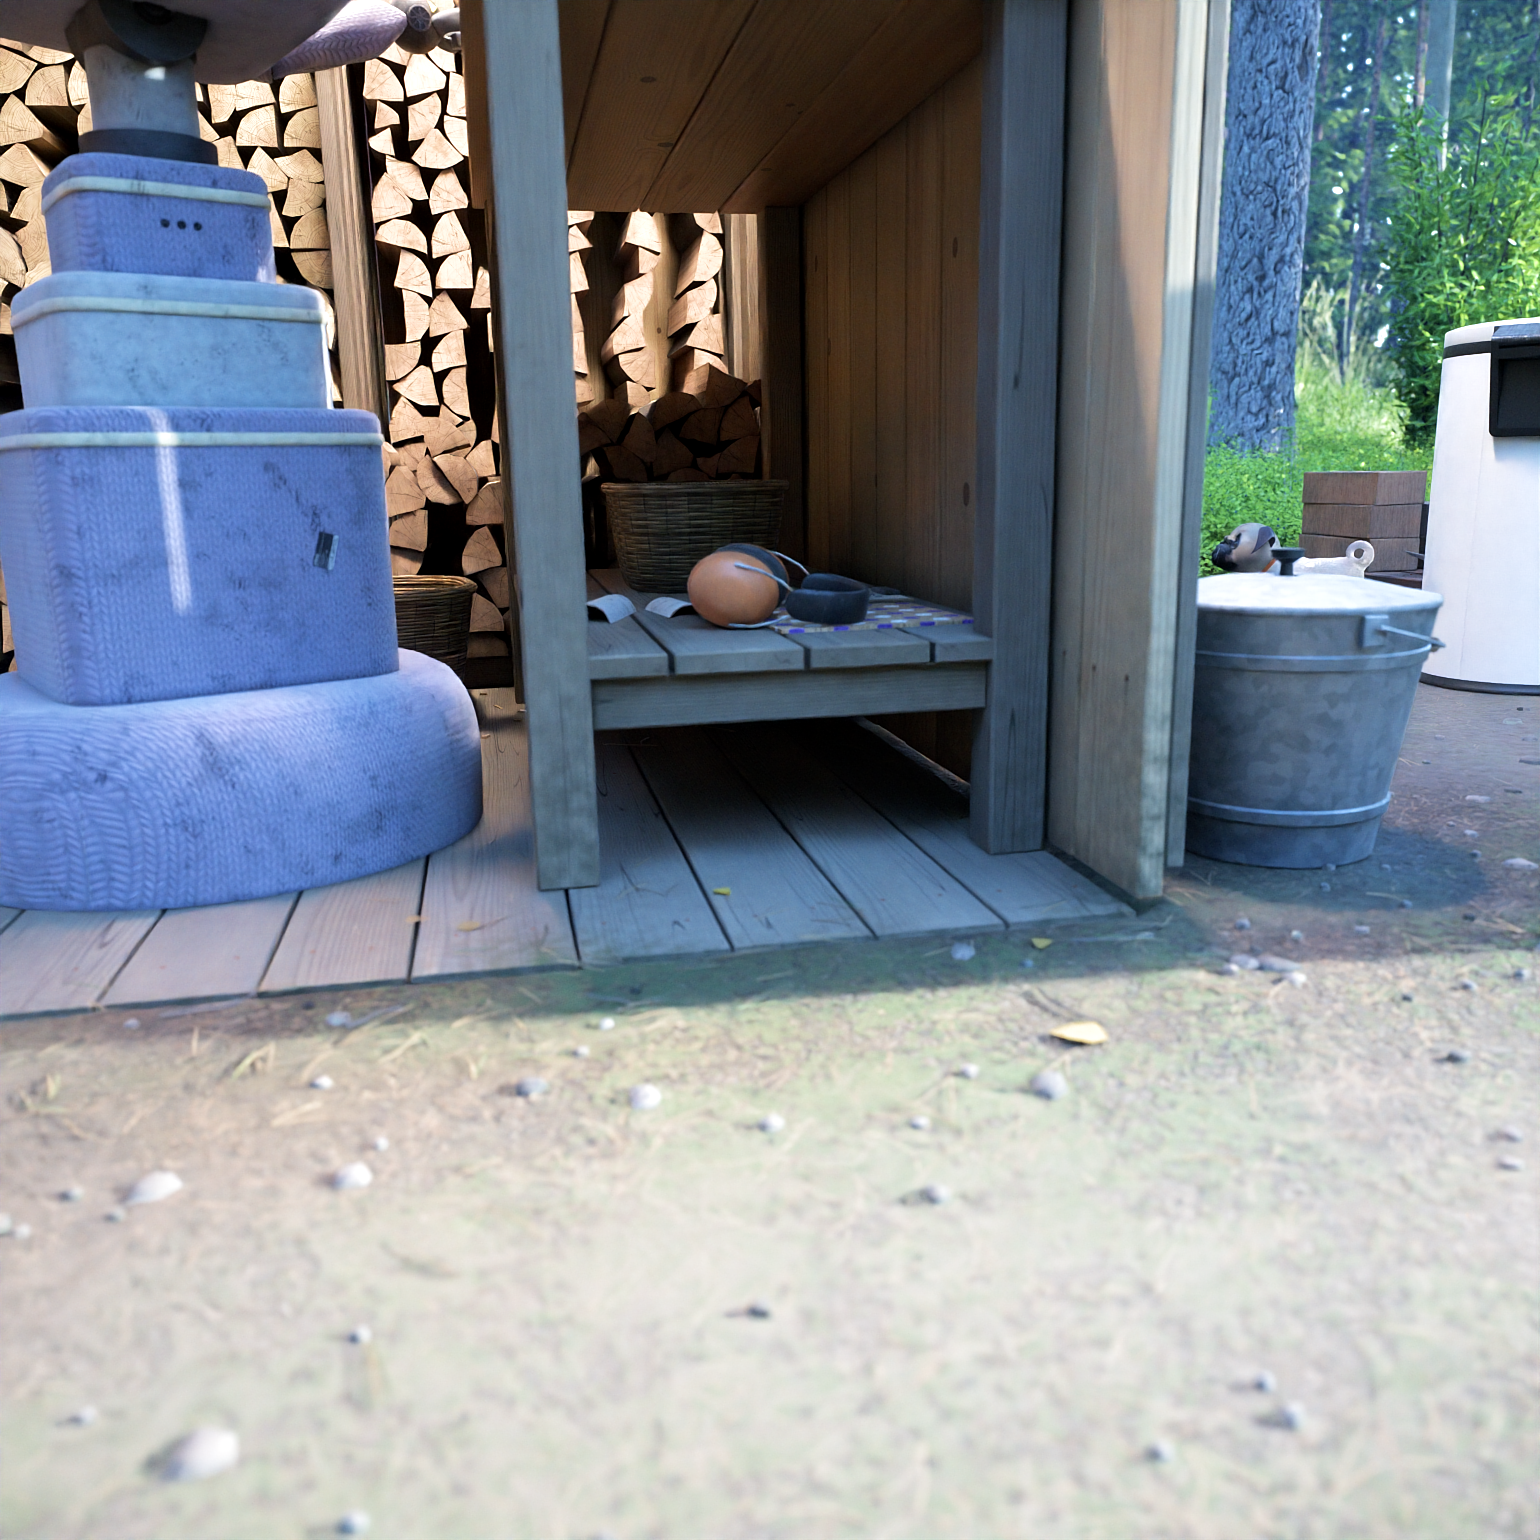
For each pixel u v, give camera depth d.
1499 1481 0.512
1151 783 1.143
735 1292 0.638
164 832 1.197
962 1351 0.593
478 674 2.421
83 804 1.191
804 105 1.571
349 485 1.342
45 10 1.275
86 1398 0.573
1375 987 0.990
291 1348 0.604
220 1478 0.525
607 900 1.219
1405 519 2.994
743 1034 0.929
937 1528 0.494
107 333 1.219
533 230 1.120
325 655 1.353
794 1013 0.962
